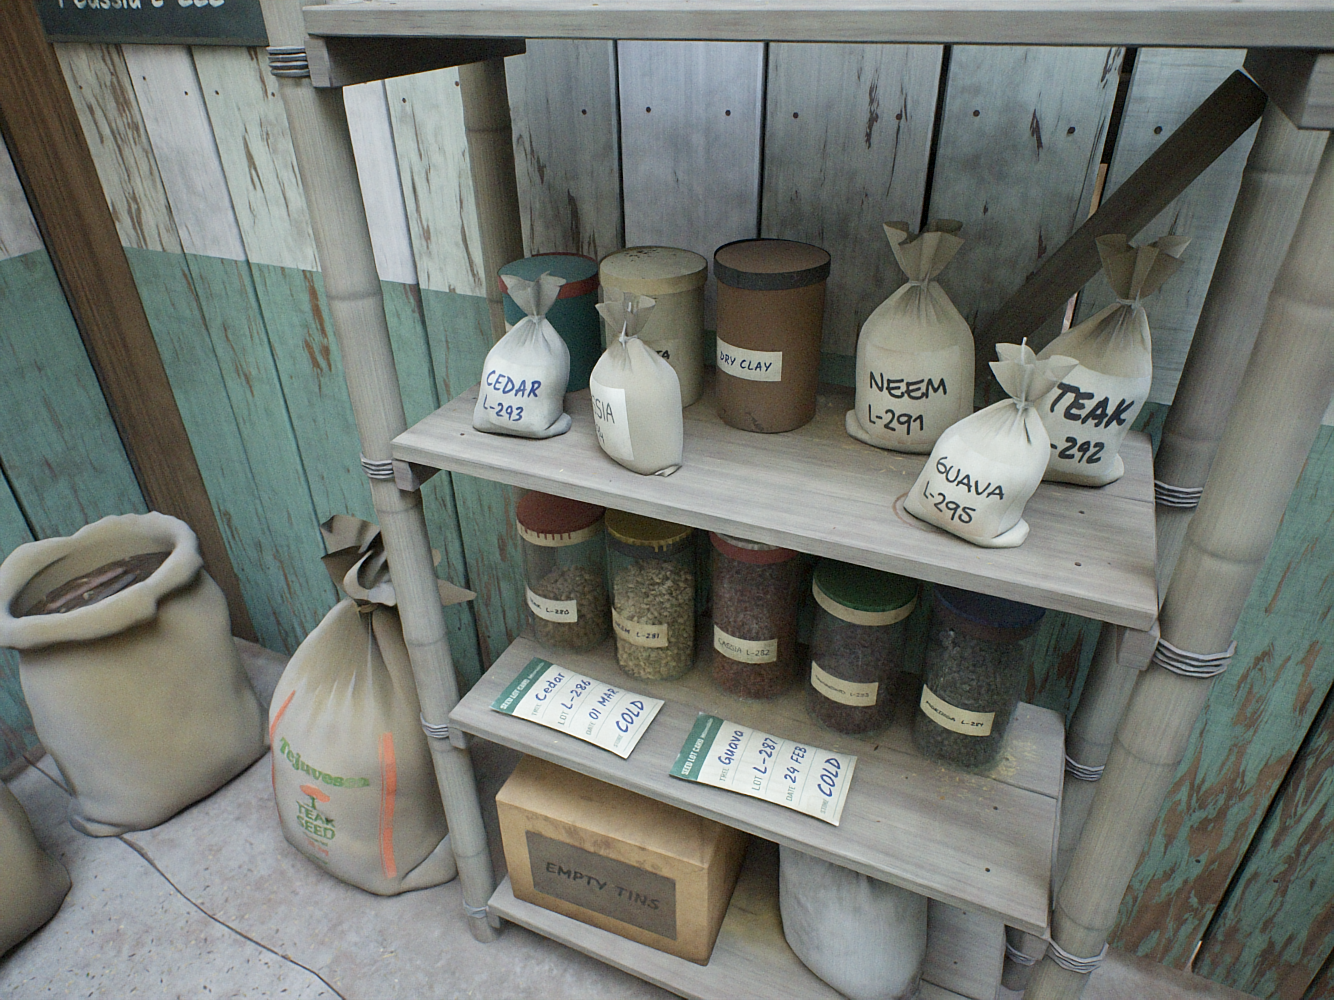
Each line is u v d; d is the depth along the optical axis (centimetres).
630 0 65.3
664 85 93.3
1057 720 105.1
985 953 120.1
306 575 166.6
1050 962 86.2
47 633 126.8
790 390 85.5
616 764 100.9
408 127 109.0
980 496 67.4
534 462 83.7
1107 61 76.4
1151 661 66.7
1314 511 87.3
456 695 110.4
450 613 153.8
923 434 80.8
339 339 84.3
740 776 96.4
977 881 87.3
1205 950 120.6
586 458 84.2
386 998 128.4
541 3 64.3
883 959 107.5
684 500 77.3
